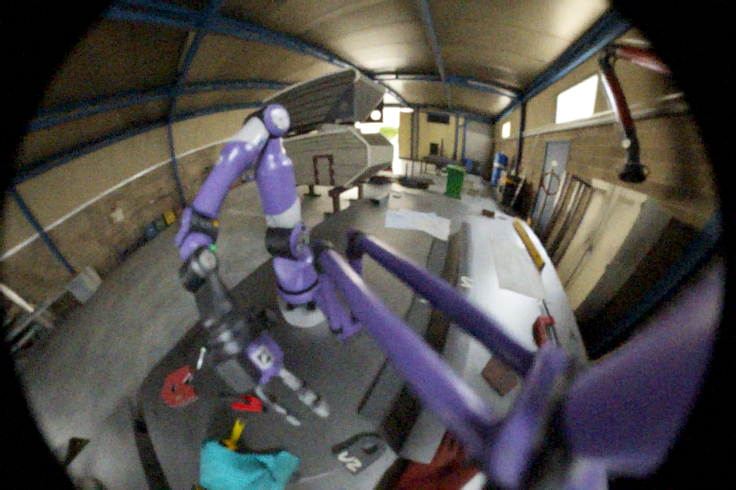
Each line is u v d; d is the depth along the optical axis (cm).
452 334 32.5
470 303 8.7
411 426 19.4
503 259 62.2
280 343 37.4
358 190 349.0
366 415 24.3
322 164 251.7
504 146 513.6
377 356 35.7
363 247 17.7
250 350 12.8
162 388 16.8
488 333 7.0
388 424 22.6
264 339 15.2
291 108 203.7
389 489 10.6
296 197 29.3
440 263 59.3
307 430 21.5
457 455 14.1
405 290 51.3
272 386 28.4
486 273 55.8
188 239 12.0
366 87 173.0
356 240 18.5
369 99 208.9
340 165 237.5
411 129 1013.6
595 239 70.5
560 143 141.4
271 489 8.5
